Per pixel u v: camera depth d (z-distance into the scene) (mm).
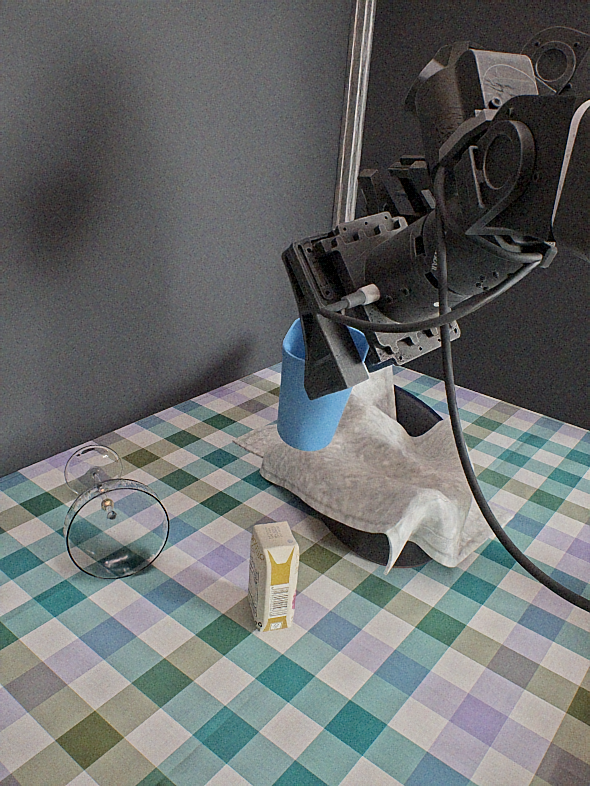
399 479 770
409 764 520
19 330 797
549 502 877
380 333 422
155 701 557
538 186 278
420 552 722
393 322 430
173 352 1017
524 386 1127
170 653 605
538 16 942
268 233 1104
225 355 1117
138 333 949
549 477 936
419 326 342
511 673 610
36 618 631
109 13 755
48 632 617
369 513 692
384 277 409
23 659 586
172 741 524
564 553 780
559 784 511
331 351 429
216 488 855
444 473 758
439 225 349
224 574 708
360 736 540
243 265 1080
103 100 786
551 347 1077
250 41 938
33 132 731
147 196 884
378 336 421
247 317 1130
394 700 575
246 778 500
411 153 1129
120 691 563
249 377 1178
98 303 876
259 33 946
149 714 545
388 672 603
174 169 905
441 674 604
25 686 560
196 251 987
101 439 946
